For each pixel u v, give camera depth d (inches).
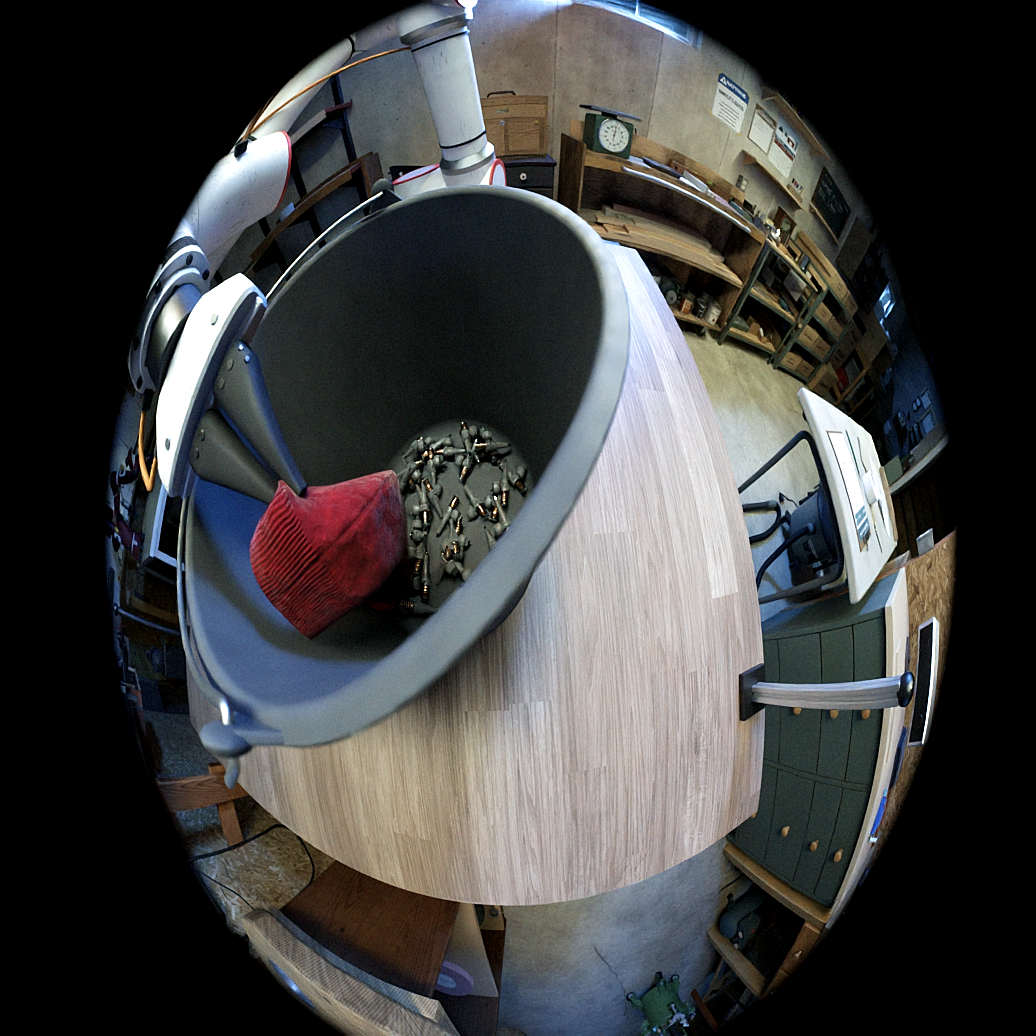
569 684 11.44
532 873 8.88
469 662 11.64
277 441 3.28
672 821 9.37
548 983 19.23
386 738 10.51
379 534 5.43
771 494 45.95
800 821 12.33
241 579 3.71
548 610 12.27
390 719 10.77
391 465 13.25
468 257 6.62
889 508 13.89
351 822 8.92
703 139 19.62
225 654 2.02
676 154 23.21
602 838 9.39
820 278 24.08
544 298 6.03
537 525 2.14
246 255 20.43
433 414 13.10
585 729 10.91
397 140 22.54
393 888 12.79
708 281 49.91
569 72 14.02
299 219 23.29
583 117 24.04
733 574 12.67
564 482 2.24
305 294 4.99
